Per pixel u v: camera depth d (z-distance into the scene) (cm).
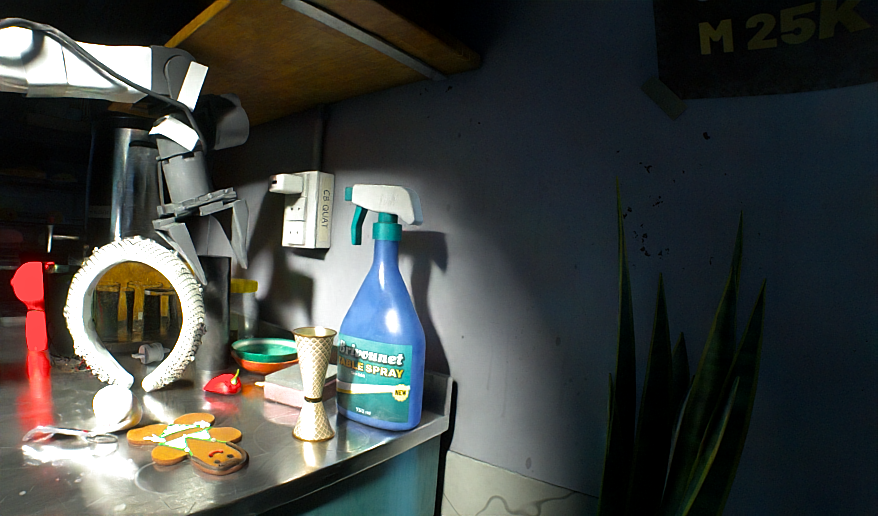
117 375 44.9
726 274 35.3
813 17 29.8
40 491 24.7
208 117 49.9
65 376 46.5
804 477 30.0
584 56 43.6
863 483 27.8
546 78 46.5
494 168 50.7
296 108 71.7
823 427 29.4
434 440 51.0
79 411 37.9
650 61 39.2
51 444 30.6
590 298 43.7
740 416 16.2
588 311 43.8
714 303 35.9
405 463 46.8
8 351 51.7
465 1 53.0
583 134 44.0
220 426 41.7
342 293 66.7
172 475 30.5
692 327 37.2
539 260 47.2
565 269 45.4
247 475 32.9
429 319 56.4
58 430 31.2
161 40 52.6
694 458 17.6
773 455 31.6
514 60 48.9
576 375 44.4
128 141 79.7
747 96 33.5
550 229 46.5
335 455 38.8
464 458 52.8
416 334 45.8
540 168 47.1
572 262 44.9
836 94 29.1
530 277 47.9
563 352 45.3
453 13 54.2
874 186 27.7
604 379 42.5
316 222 65.9
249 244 84.1
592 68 43.1
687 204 37.6
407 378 45.1
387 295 46.2
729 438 16.4
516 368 48.8
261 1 36.1
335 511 38.4
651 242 39.8
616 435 19.9
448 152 54.8
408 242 58.7
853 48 28.3
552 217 46.3
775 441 31.6
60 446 30.6
